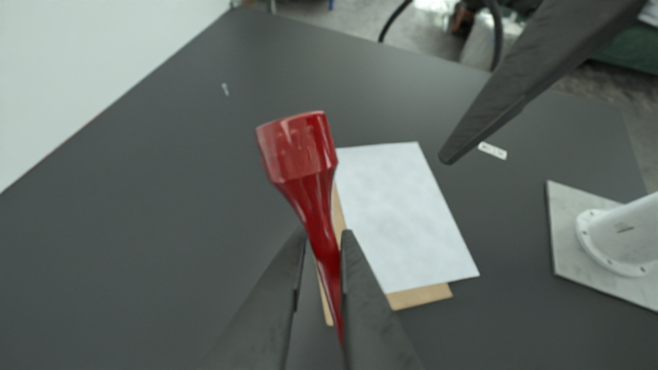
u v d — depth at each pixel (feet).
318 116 0.319
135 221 1.487
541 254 1.520
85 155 1.703
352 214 1.565
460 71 2.422
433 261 1.448
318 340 1.231
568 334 1.305
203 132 1.861
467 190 1.727
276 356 0.238
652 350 1.289
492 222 1.612
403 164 1.798
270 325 0.262
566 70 0.315
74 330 1.198
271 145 0.313
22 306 1.236
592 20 0.278
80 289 1.288
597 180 1.833
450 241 1.526
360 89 2.206
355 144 1.882
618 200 1.753
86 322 1.217
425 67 2.424
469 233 1.564
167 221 1.498
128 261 1.370
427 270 1.420
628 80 7.454
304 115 0.306
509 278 1.436
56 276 1.313
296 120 0.303
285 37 2.555
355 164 1.771
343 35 2.632
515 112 0.336
